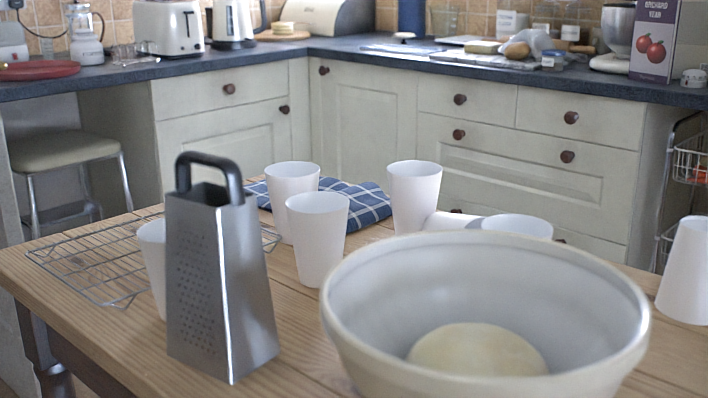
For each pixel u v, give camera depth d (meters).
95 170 2.793
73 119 2.757
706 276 0.820
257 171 2.741
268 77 2.675
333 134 2.813
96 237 1.113
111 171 2.694
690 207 2.227
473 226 1.018
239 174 0.694
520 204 2.270
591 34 2.563
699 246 0.817
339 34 3.015
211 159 0.698
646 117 1.934
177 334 0.766
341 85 2.723
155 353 0.790
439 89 2.383
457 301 0.762
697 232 0.816
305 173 1.102
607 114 1.988
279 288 0.938
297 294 0.921
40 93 2.043
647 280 0.947
